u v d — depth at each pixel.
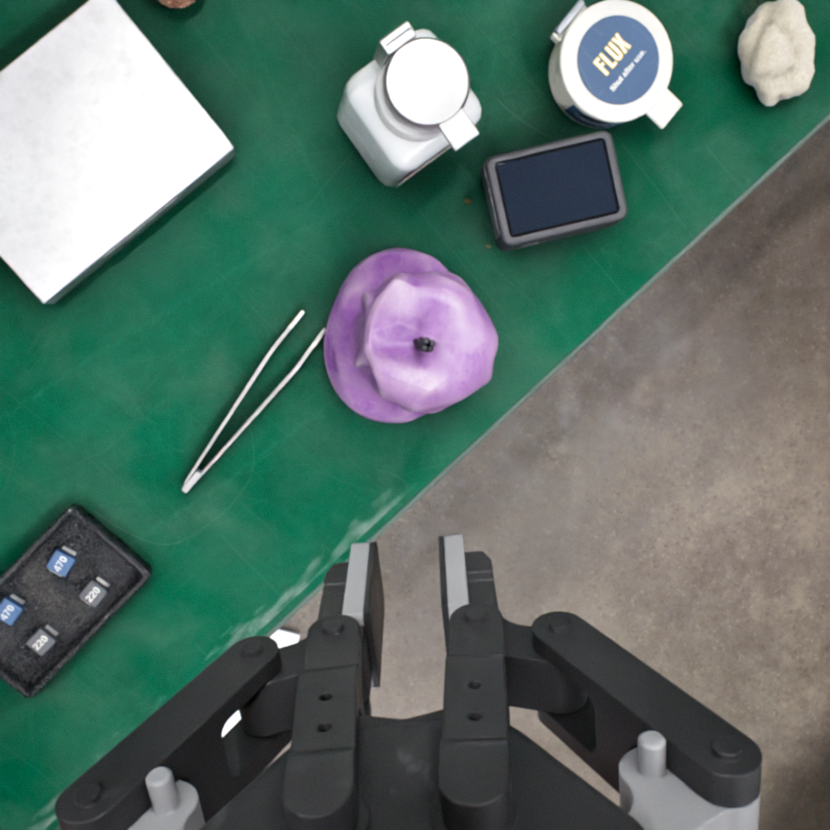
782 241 1.351
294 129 0.499
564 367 1.328
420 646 1.353
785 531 1.415
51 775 0.527
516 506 1.346
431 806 0.155
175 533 0.519
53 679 0.520
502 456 1.332
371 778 0.164
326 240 0.509
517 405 0.540
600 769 0.188
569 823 0.150
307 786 0.153
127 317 0.499
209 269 0.502
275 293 0.509
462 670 0.181
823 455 1.407
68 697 0.523
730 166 0.538
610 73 0.490
